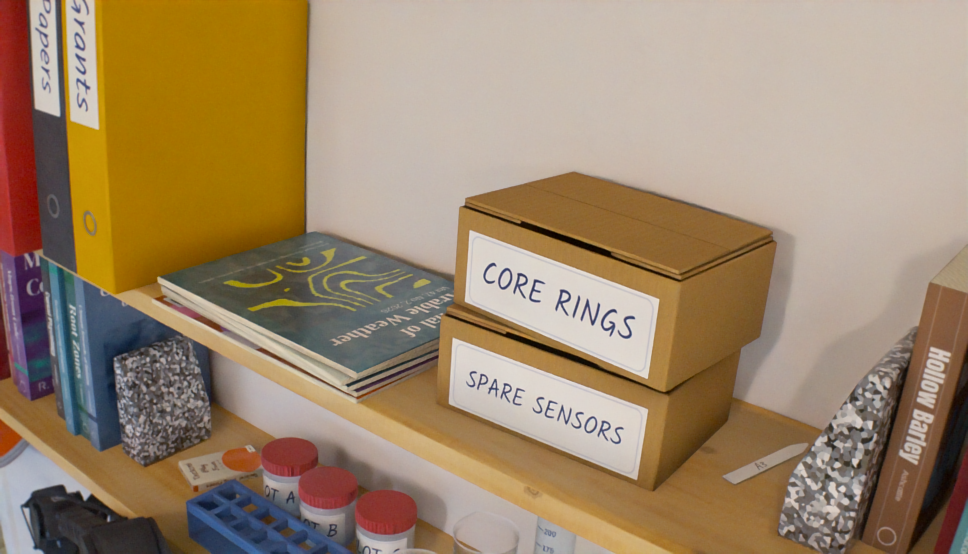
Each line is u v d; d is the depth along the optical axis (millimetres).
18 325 1309
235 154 1049
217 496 1095
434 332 882
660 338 663
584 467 741
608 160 885
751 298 733
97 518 1187
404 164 1043
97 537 1002
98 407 1224
